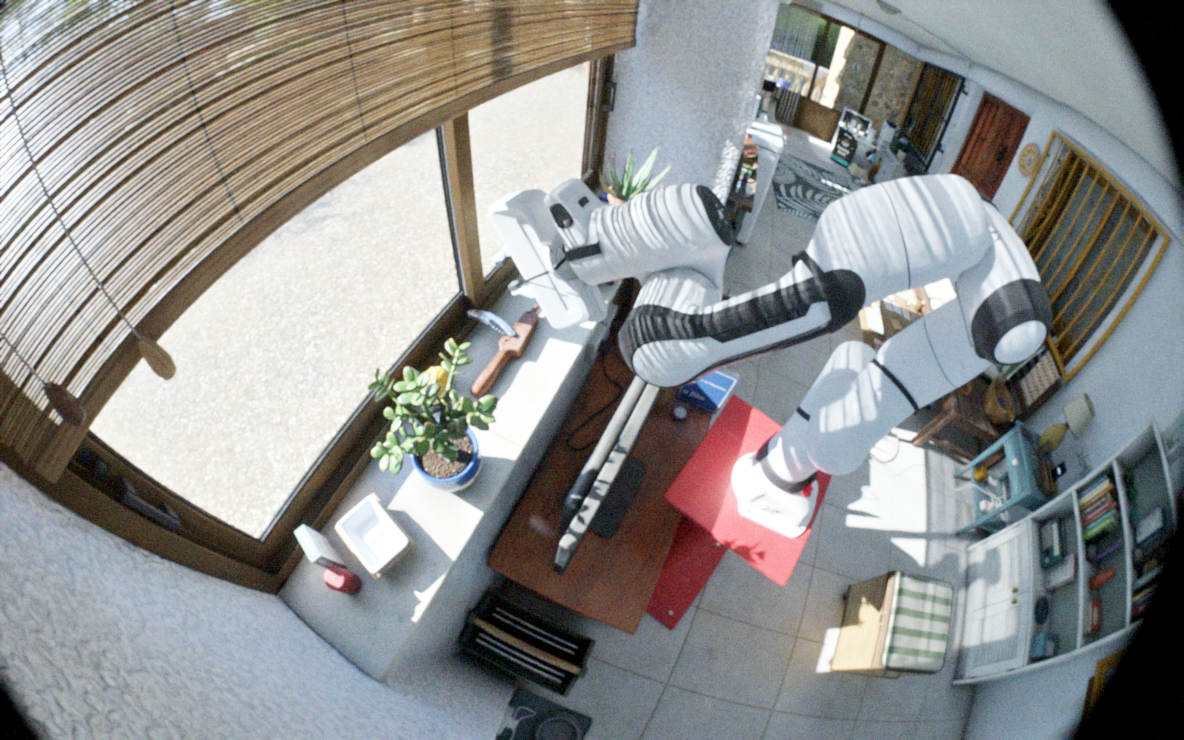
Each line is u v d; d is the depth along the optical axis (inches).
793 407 74.10
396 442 18.39
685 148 45.88
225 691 6.90
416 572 22.92
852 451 17.09
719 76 37.14
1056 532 25.08
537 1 19.61
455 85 17.57
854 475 63.57
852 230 11.08
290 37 8.70
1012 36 25.48
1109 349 22.51
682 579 53.11
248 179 10.11
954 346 12.37
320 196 13.23
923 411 72.85
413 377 18.67
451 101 17.69
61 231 4.34
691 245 14.78
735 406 35.81
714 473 31.48
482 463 28.41
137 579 7.87
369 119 13.85
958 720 23.22
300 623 18.90
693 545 40.89
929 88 112.79
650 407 28.45
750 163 73.70
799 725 34.98
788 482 25.25
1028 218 54.12
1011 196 63.22
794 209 128.54
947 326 12.77
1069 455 30.53
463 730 17.26
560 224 17.29
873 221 10.58
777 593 50.73
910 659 27.85
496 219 19.53
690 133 44.10
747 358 14.02
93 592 4.74
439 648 32.97
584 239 16.99
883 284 11.02
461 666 36.00
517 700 41.24
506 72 20.70
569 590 32.75
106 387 6.76
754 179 72.00
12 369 3.26
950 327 12.57
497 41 18.52
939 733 23.46
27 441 3.77
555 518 37.33
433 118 17.10
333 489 25.18
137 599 6.88
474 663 41.45
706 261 15.84
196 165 8.03
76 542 5.52
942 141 109.11
